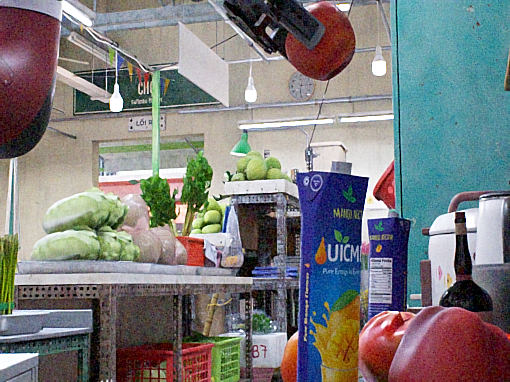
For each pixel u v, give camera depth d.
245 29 0.801
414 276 1.997
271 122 10.629
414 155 2.024
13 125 1.080
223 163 10.760
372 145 10.233
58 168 11.430
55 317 2.662
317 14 0.710
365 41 10.381
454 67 2.017
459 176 1.989
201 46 5.749
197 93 10.930
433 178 2.006
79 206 2.878
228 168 10.734
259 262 5.383
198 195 3.861
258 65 10.751
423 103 2.030
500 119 1.975
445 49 2.027
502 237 1.216
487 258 1.294
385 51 10.298
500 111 1.977
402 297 0.970
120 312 3.674
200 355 3.896
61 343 2.453
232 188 4.796
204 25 11.017
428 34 2.042
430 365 0.528
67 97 11.495
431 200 2.002
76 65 11.502
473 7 2.017
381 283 0.977
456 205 1.686
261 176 4.762
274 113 10.629
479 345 0.527
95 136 11.317
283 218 4.707
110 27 9.738
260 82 10.721
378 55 5.931
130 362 3.763
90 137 11.337
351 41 0.720
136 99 11.172
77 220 2.885
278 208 4.718
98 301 3.463
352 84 10.377
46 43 1.127
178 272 3.563
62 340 2.459
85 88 7.456
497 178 1.964
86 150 11.335
